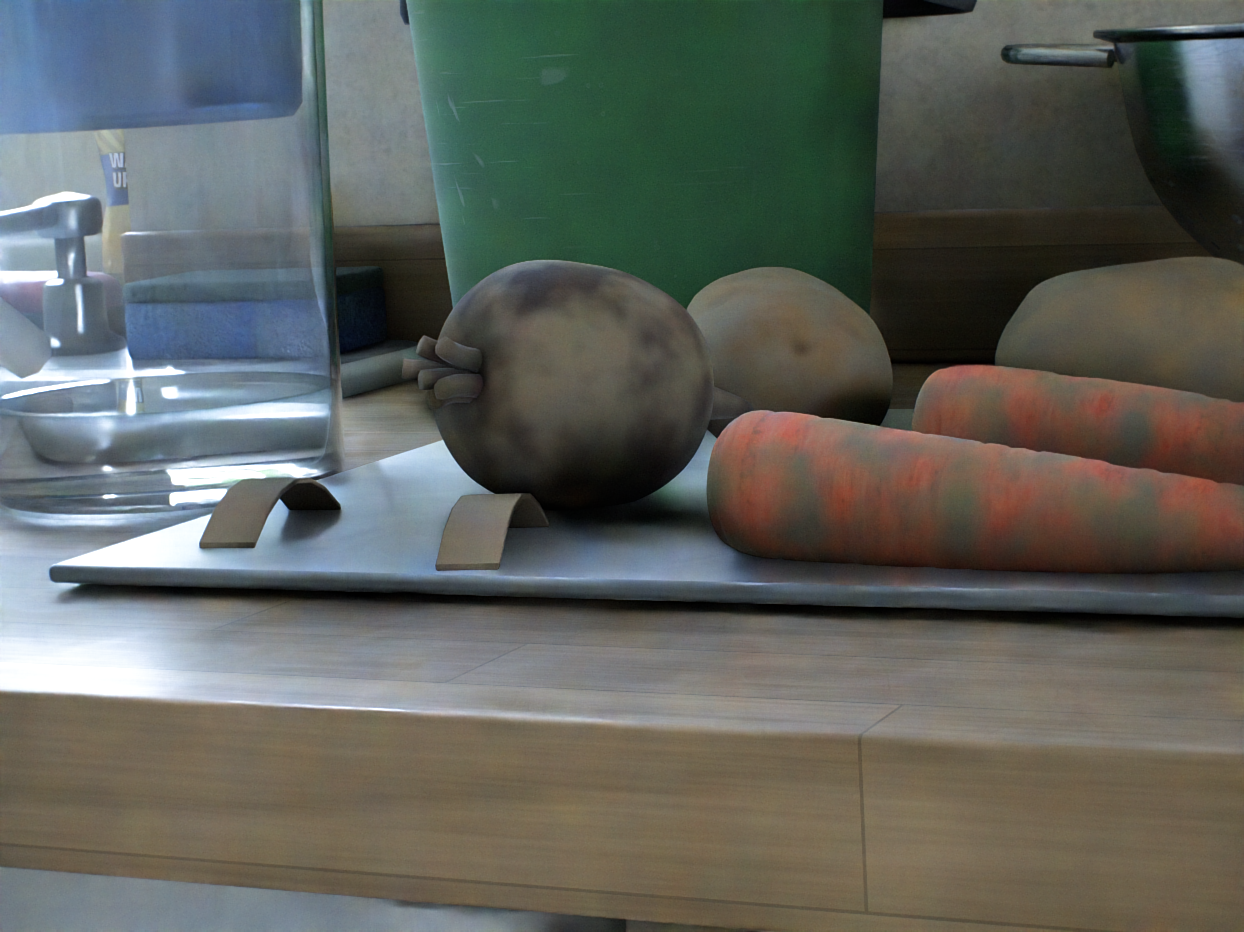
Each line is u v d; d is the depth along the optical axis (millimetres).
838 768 542
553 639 643
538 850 572
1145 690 564
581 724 564
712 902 558
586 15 991
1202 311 824
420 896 585
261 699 598
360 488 839
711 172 987
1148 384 822
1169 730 531
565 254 1013
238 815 600
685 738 555
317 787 591
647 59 986
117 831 614
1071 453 767
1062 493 645
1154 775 517
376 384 1152
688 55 980
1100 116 1111
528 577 683
